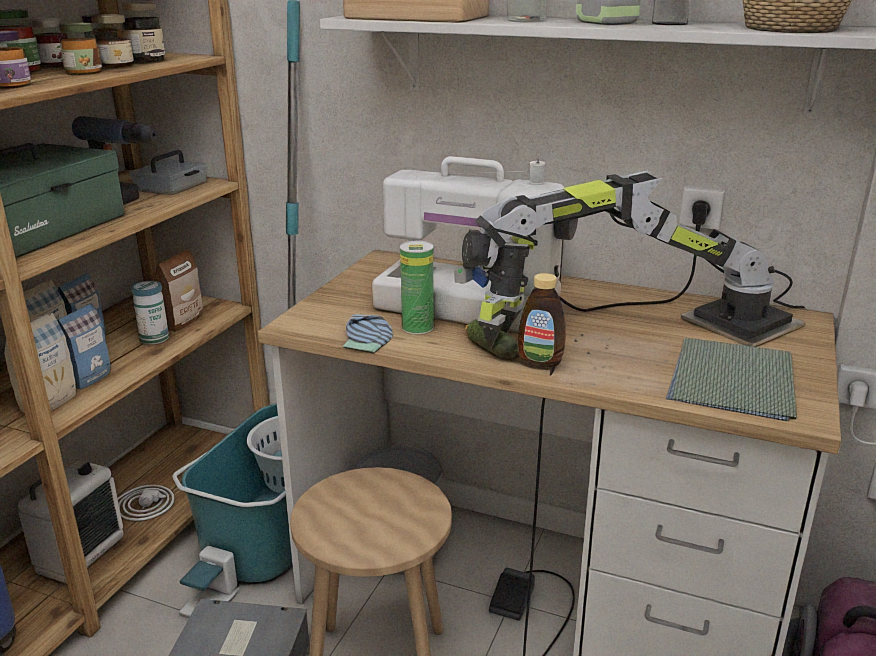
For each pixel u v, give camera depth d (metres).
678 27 1.537
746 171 1.737
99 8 2.142
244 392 2.546
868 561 1.902
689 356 1.579
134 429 2.539
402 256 1.629
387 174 2.062
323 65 2.012
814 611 1.790
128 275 2.408
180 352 2.081
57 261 1.668
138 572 2.135
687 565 1.559
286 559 2.107
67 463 2.302
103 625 1.969
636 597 1.634
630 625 1.667
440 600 2.041
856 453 1.813
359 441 2.193
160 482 2.374
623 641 1.691
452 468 2.351
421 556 1.530
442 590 2.073
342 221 2.167
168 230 2.407
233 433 2.251
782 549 1.470
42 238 1.714
